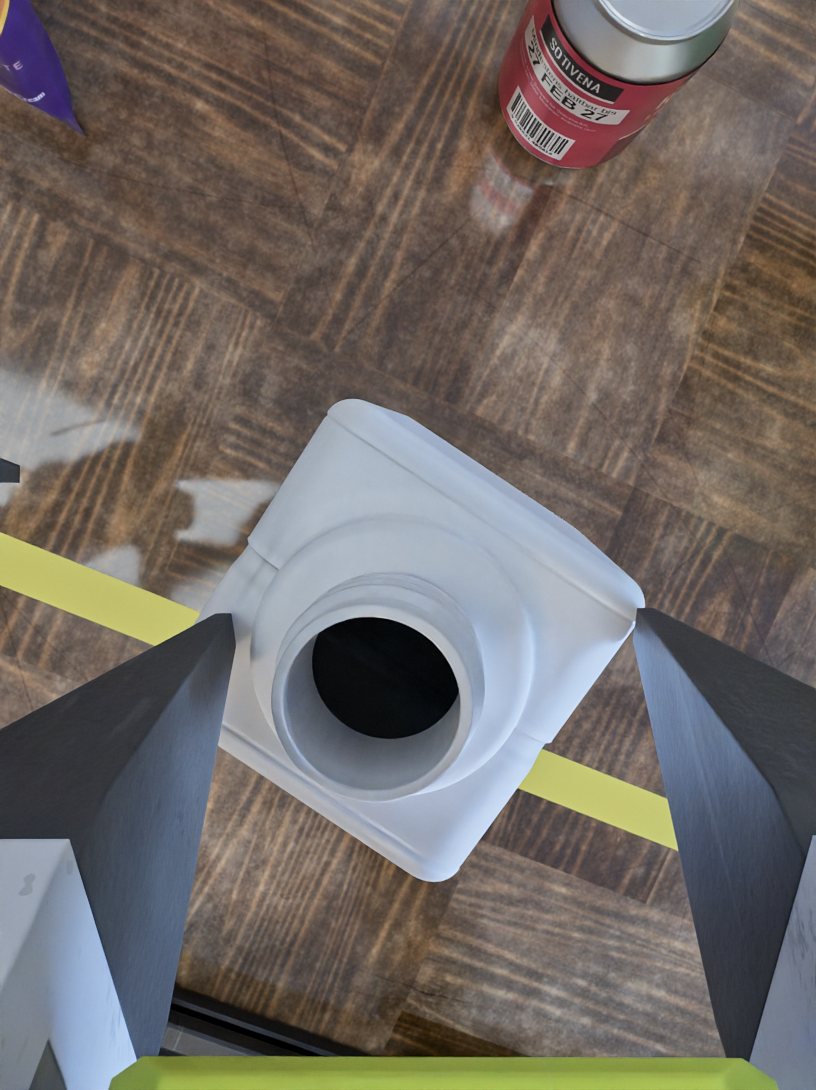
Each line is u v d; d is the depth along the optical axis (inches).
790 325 16.51
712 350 16.40
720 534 16.71
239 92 15.17
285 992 16.61
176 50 15.01
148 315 15.33
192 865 4.38
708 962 3.95
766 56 16.03
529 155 15.76
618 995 17.30
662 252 16.15
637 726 16.87
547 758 16.74
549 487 16.30
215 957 16.42
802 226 16.37
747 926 3.45
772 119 16.14
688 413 16.45
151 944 3.74
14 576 15.46
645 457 16.44
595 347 16.17
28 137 14.89
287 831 16.35
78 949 3.00
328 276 15.58
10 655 15.58
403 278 15.71
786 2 15.99
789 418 16.66
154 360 15.40
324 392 15.74
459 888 16.79
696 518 16.64
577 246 15.98
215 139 15.19
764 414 16.60
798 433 16.70
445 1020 16.98
